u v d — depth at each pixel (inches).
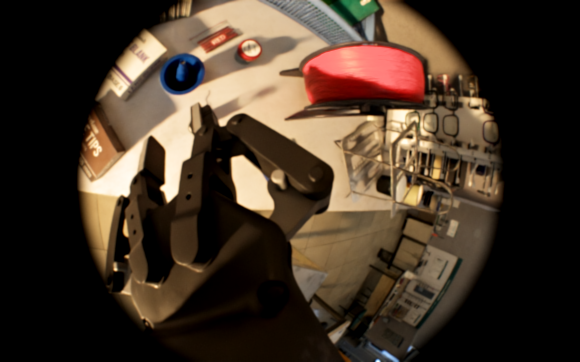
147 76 5.84
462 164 21.24
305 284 18.35
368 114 8.49
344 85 6.32
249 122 2.90
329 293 92.79
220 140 3.09
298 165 2.32
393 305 140.59
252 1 7.56
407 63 4.99
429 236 123.35
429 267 130.97
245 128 2.84
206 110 3.76
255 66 9.67
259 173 11.90
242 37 8.42
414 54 4.91
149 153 3.39
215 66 8.23
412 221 141.22
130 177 6.86
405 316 133.25
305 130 13.29
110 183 6.04
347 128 16.13
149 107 6.68
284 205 2.40
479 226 94.07
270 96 10.93
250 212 2.24
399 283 105.20
